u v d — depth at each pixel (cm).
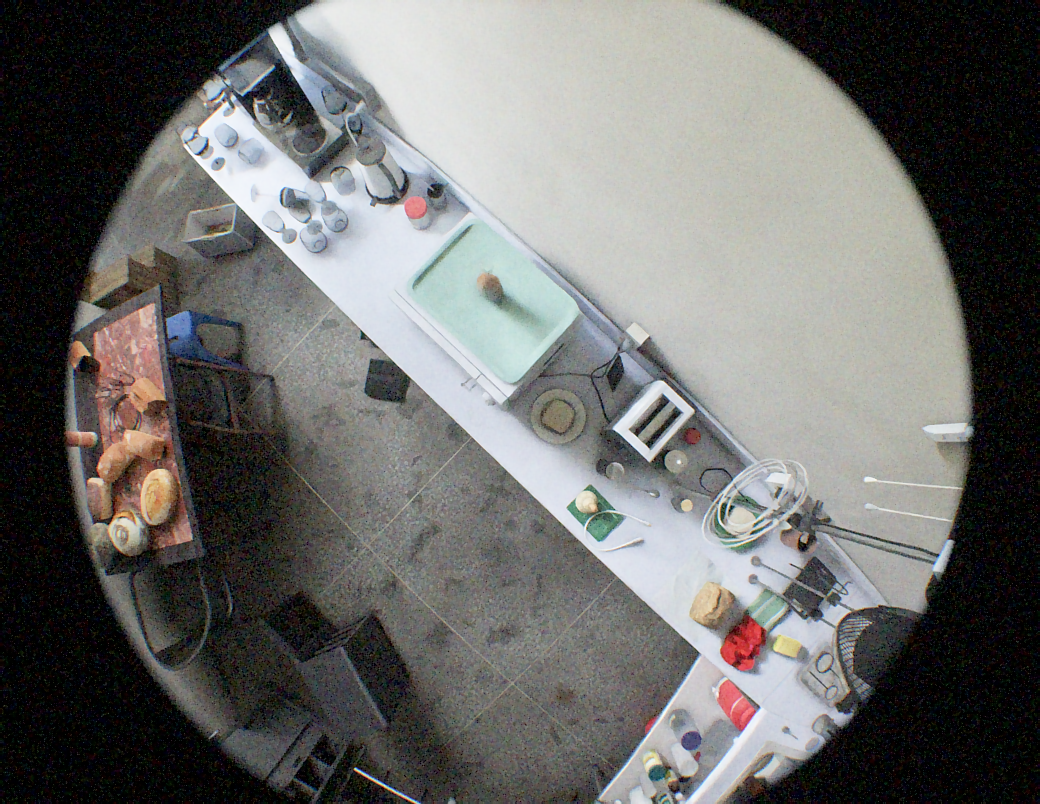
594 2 49.1
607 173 81.3
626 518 147.1
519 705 227.0
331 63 133.1
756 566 145.4
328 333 244.2
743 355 96.5
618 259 106.3
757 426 119.4
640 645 229.6
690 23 42.5
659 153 66.4
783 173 51.5
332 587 232.6
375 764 223.6
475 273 122.9
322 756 214.5
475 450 238.6
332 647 199.3
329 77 146.8
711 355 108.6
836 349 69.6
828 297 62.3
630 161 73.4
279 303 245.9
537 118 82.6
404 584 232.8
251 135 159.8
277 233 155.9
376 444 239.0
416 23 80.8
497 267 123.0
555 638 230.2
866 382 69.1
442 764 223.8
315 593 232.3
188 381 167.7
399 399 240.8
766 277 70.5
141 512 164.7
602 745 224.7
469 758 224.2
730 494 147.6
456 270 123.0
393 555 234.1
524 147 95.7
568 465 148.6
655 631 230.2
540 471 148.4
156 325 171.4
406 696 227.4
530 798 221.8
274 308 245.6
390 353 152.0
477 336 121.4
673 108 56.5
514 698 227.3
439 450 238.7
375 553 234.2
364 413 240.4
